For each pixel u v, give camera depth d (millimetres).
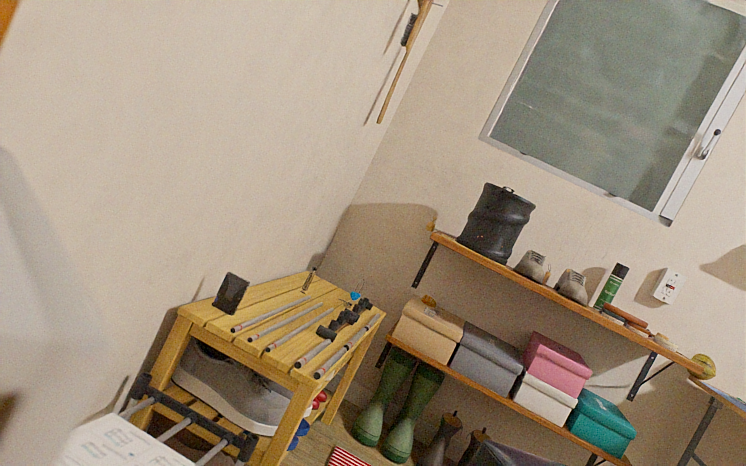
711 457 2284
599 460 2343
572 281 2098
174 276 1221
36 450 261
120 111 814
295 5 1152
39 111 684
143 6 760
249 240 1535
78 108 738
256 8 1020
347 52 1556
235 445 1199
